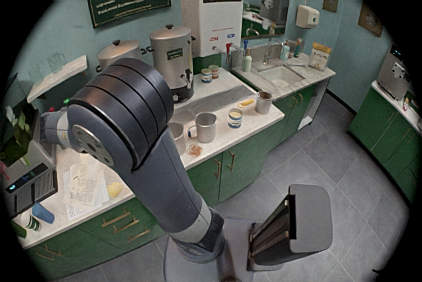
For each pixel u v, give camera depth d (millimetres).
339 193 1636
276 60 1628
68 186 757
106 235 908
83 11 611
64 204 696
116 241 1026
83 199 722
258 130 1003
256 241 517
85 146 163
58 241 679
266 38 1454
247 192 1707
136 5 749
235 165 1191
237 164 1198
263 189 1721
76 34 678
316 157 1938
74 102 131
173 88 1007
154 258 1319
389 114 1407
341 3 1539
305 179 1769
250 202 1644
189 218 312
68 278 1057
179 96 1055
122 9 723
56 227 615
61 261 816
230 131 979
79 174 805
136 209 898
